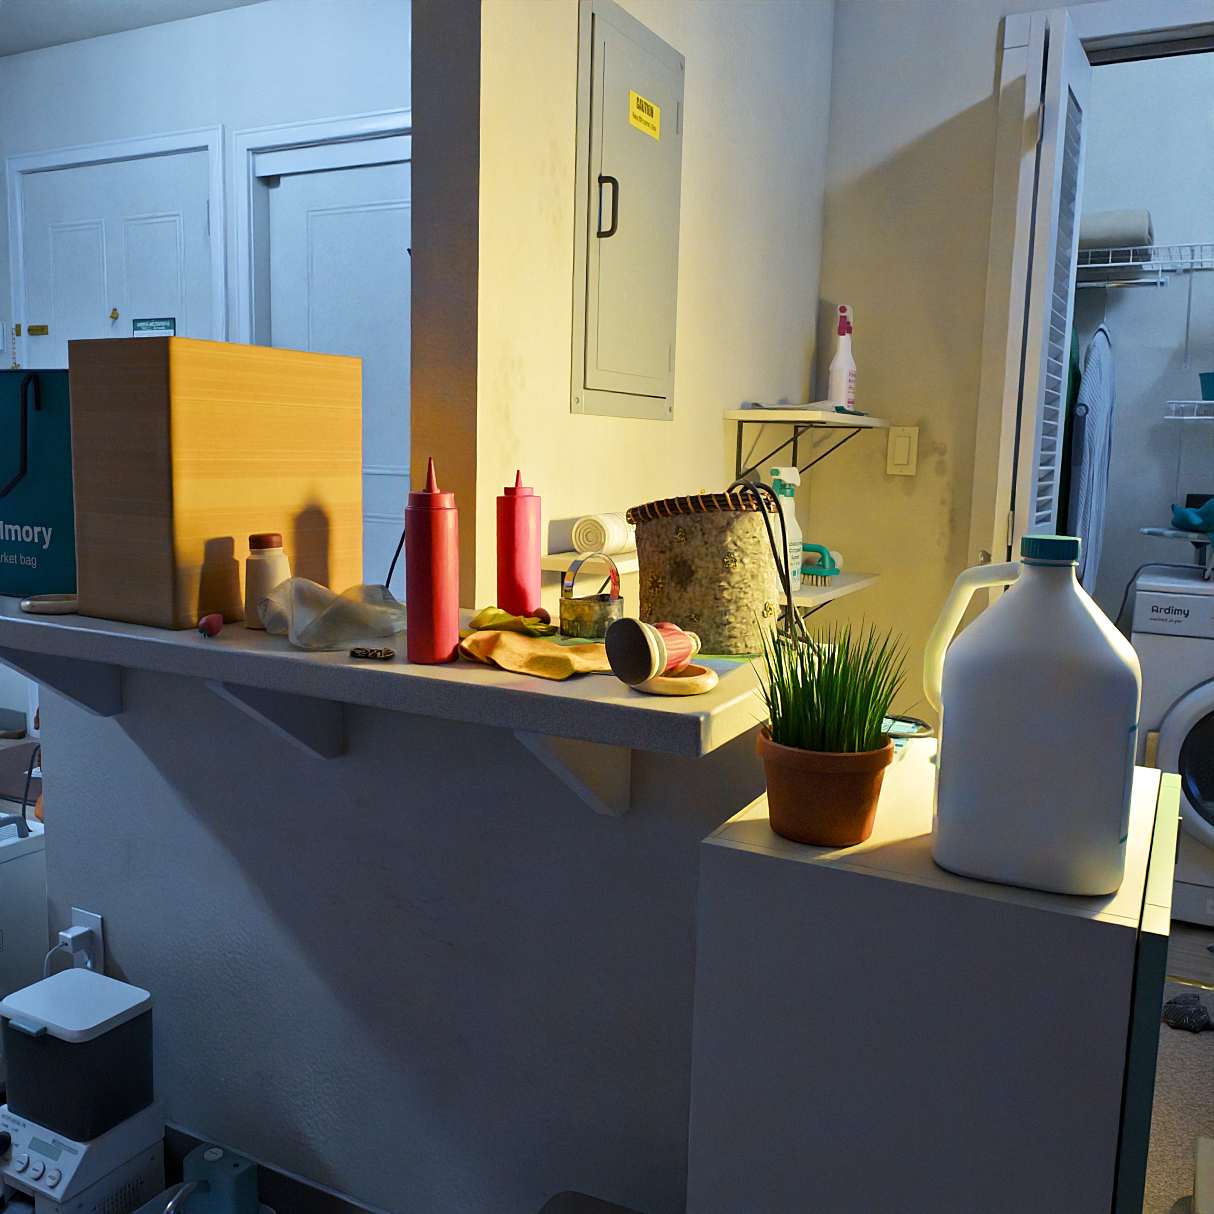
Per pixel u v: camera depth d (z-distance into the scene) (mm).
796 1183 930
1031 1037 829
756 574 1221
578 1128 1405
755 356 2375
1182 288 3288
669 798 1297
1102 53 2439
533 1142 1440
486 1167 1480
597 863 1351
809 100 2537
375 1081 1555
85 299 3907
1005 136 2480
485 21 1434
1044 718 828
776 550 1193
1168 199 3280
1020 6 2454
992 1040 842
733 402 2288
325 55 3323
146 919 1739
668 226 1933
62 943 1765
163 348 1257
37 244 3990
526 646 1172
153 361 1270
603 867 1348
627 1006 1353
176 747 1667
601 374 1766
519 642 1183
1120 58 2424
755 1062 936
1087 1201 823
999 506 2291
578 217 1673
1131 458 3397
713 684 1038
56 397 1450
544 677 1086
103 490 1337
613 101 1723
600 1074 1381
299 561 1447
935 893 850
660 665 1014
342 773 1522
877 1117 891
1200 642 2706
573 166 1655
